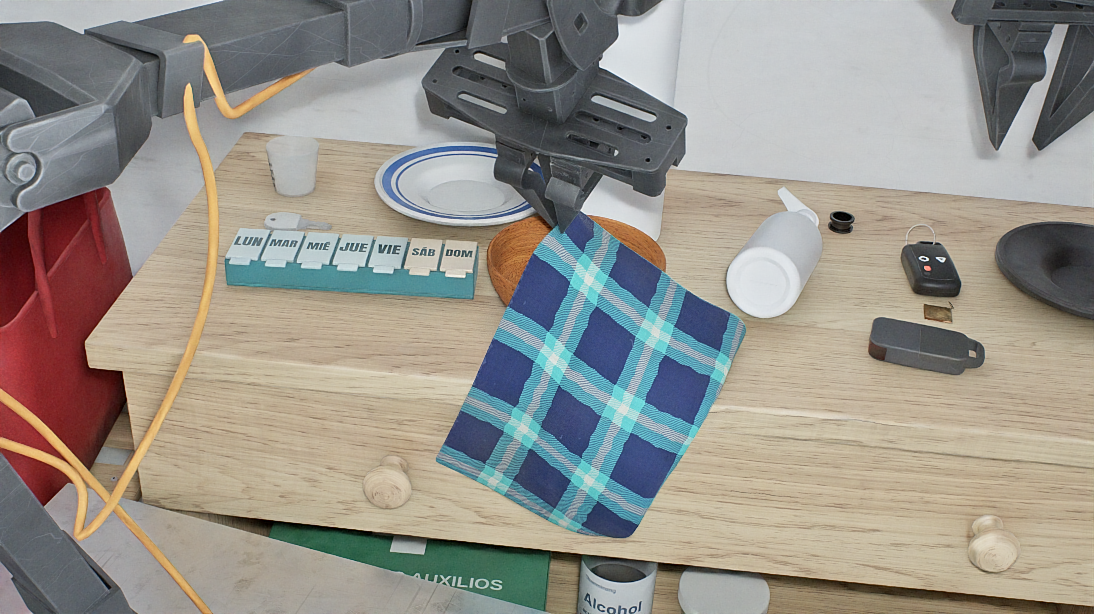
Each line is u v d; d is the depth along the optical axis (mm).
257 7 499
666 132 683
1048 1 652
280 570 848
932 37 1026
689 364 807
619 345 799
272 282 892
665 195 1050
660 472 801
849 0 1017
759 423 806
